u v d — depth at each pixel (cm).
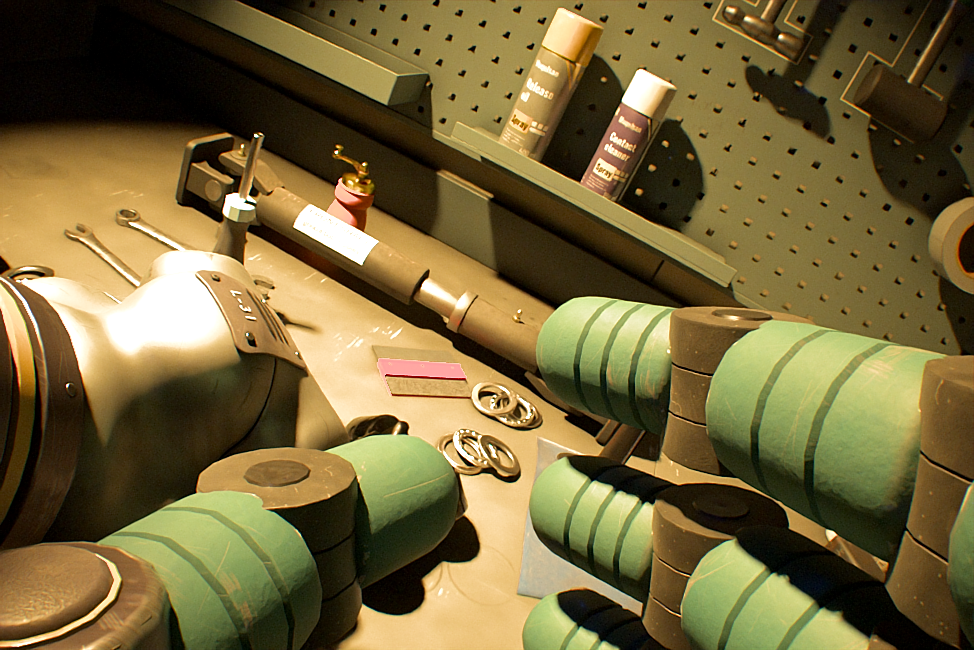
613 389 12.0
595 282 96.5
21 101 84.7
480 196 97.0
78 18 109.6
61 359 14.3
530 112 80.1
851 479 7.1
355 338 71.4
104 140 85.2
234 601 8.9
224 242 61.3
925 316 81.9
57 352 14.2
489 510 57.8
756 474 9.1
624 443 51.8
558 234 96.4
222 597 8.8
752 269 87.6
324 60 83.8
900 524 6.6
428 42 89.5
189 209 79.3
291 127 102.2
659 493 12.4
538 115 80.0
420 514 13.5
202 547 9.2
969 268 77.6
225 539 9.6
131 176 80.1
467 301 74.7
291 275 76.6
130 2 104.8
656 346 11.4
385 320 76.9
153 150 88.6
